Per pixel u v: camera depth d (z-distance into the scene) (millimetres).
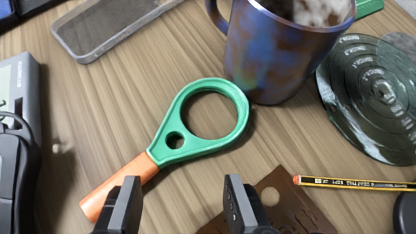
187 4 254
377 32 257
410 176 176
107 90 200
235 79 189
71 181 164
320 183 162
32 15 239
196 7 253
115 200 98
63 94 196
